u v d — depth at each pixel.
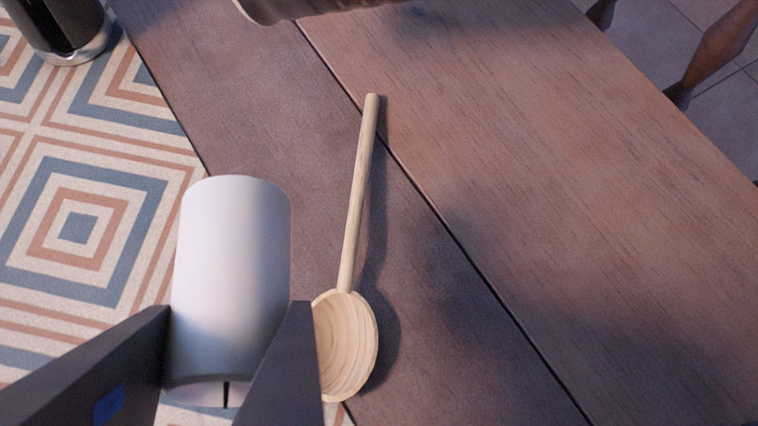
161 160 0.361
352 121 0.375
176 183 0.355
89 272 0.332
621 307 0.325
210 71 0.391
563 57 0.395
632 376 0.310
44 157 0.362
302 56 0.396
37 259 0.335
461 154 0.365
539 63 0.393
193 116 0.376
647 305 0.326
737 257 0.337
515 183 0.357
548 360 0.314
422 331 0.321
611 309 0.325
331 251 0.339
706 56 0.442
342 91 0.384
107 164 0.360
